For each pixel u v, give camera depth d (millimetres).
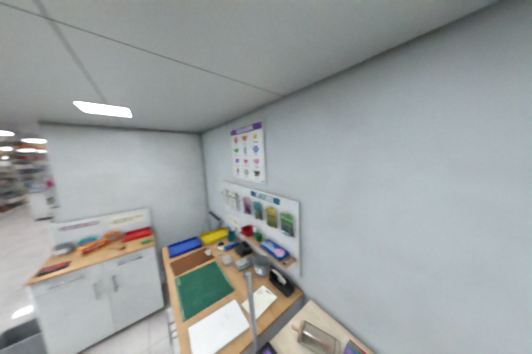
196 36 363
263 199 958
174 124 1300
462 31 328
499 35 296
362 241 541
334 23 335
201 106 859
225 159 1367
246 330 630
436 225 394
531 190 290
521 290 311
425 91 380
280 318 700
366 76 472
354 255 569
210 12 303
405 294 462
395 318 491
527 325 311
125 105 816
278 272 940
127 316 1216
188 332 627
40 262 2094
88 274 1061
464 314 375
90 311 1082
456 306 384
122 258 1168
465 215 355
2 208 3841
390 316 501
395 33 367
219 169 1507
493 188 322
